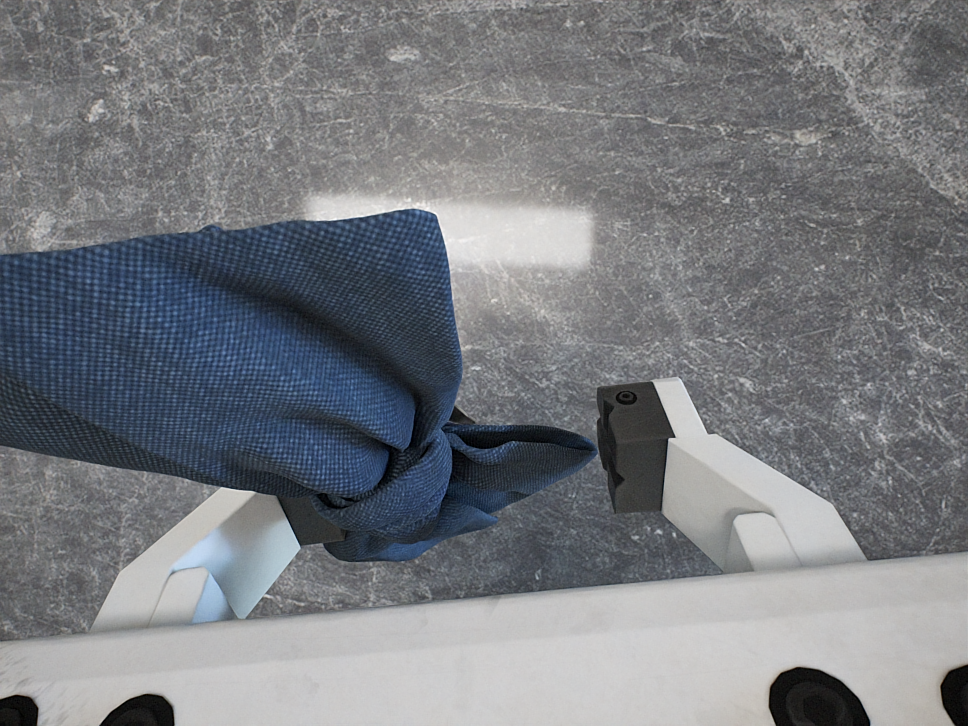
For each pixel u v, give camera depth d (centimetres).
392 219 5.0
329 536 11.0
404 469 9.0
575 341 32.1
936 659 5.8
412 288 5.7
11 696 6.6
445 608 6.9
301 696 6.2
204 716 6.2
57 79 33.3
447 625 6.7
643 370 31.9
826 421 31.4
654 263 31.5
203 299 5.4
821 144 30.4
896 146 30.1
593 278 31.8
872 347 30.9
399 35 31.6
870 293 30.7
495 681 6.1
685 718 5.7
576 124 31.3
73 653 7.0
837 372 31.1
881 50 29.9
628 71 30.9
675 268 31.4
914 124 30.0
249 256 5.0
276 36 32.1
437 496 9.2
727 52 30.4
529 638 6.4
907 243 30.4
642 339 31.8
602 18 30.8
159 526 34.7
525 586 33.3
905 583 6.5
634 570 32.7
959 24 29.5
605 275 31.7
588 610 6.7
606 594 6.8
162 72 32.8
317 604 34.3
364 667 6.4
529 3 31.0
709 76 30.6
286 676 6.4
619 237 31.5
